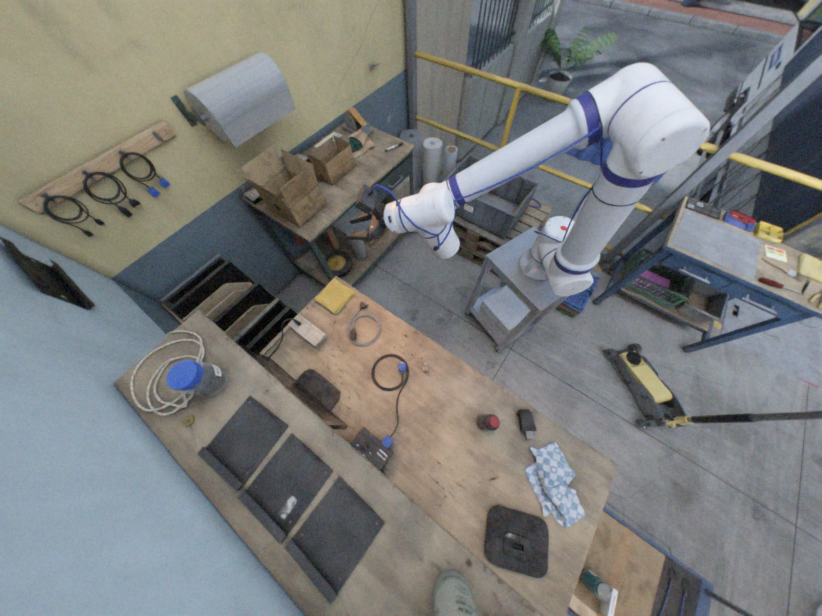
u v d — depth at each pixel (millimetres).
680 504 1551
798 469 1611
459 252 2368
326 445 536
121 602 290
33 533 288
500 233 1931
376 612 428
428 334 2053
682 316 1888
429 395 1090
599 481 947
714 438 1697
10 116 828
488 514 907
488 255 1424
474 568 449
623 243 2079
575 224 880
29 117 857
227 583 390
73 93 902
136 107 1039
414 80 2114
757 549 1452
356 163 1664
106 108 979
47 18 792
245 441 541
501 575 843
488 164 772
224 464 523
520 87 1731
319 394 1092
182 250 1456
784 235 1472
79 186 1015
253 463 523
